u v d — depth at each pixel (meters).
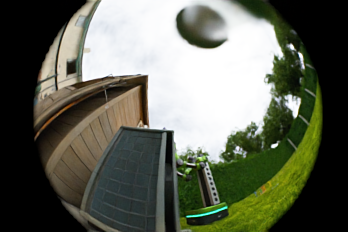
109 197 0.168
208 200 0.828
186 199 2.082
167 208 0.267
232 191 2.189
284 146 3.937
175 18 0.067
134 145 0.452
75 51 2.161
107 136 0.676
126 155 0.382
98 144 0.531
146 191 0.245
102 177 0.230
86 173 0.306
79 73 3.546
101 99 0.755
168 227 0.261
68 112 0.403
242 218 0.195
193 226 0.428
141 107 1.814
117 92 1.039
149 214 0.162
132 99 1.289
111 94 0.939
